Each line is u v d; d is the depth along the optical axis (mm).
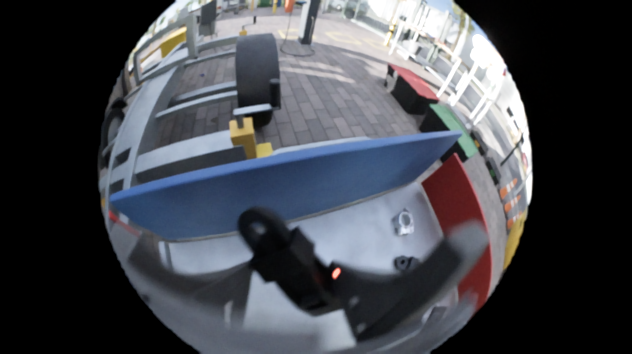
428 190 425
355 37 3067
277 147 1067
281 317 235
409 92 1426
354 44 2642
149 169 375
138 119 447
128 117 436
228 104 1211
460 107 2366
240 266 92
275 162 157
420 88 1405
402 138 209
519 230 583
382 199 410
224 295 58
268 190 197
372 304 56
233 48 1874
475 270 229
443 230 374
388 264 324
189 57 717
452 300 258
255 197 202
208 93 833
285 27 2769
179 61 694
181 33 1264
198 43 1016
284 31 2546
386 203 406
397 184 405
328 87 1533
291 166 168
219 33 2421
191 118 1081
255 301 245
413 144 223
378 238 355
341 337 220
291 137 1127
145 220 153
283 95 1356
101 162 295
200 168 489
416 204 418
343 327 235
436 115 1197
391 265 323
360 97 1540
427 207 419
